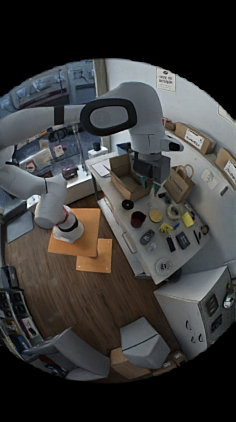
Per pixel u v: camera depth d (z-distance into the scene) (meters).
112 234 1.689
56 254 1.591
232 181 0.258
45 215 0.393
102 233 1.705
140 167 0.264
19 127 0.141
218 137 0.277
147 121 0.154
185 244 0.646
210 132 0.310
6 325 0.550
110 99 0.121
